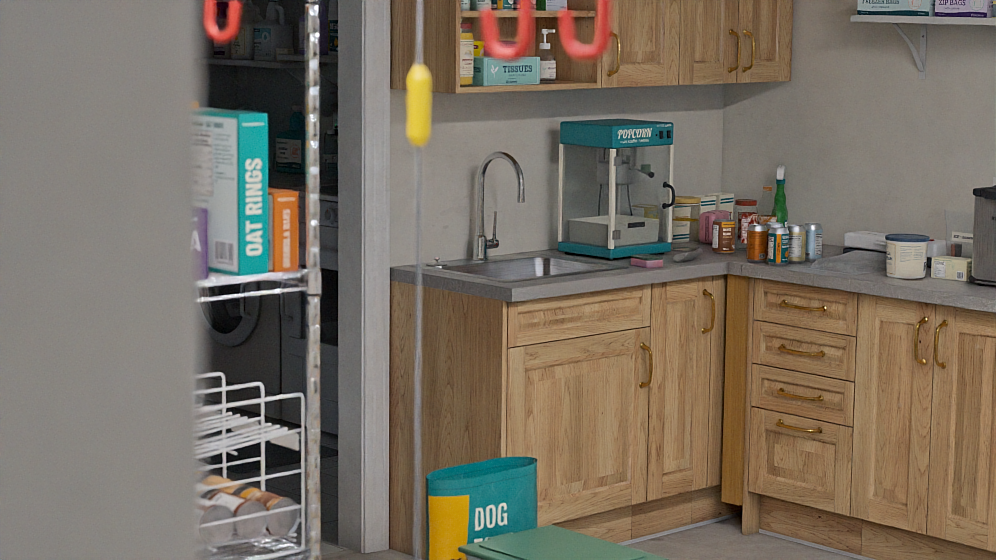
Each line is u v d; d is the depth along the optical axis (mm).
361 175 6265
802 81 7090
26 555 860
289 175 8729
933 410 6094
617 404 6373
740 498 6683
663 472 6567
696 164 7305
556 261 6611
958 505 6061
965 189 6631
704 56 6800
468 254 6602
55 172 849
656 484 6539
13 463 851
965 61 6587
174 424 904
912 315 6120
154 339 892
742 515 6948
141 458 894
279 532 3881
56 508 868
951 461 6067
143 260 883
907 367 6158
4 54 827
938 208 6715
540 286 6027
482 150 6592
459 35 6043
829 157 7032
